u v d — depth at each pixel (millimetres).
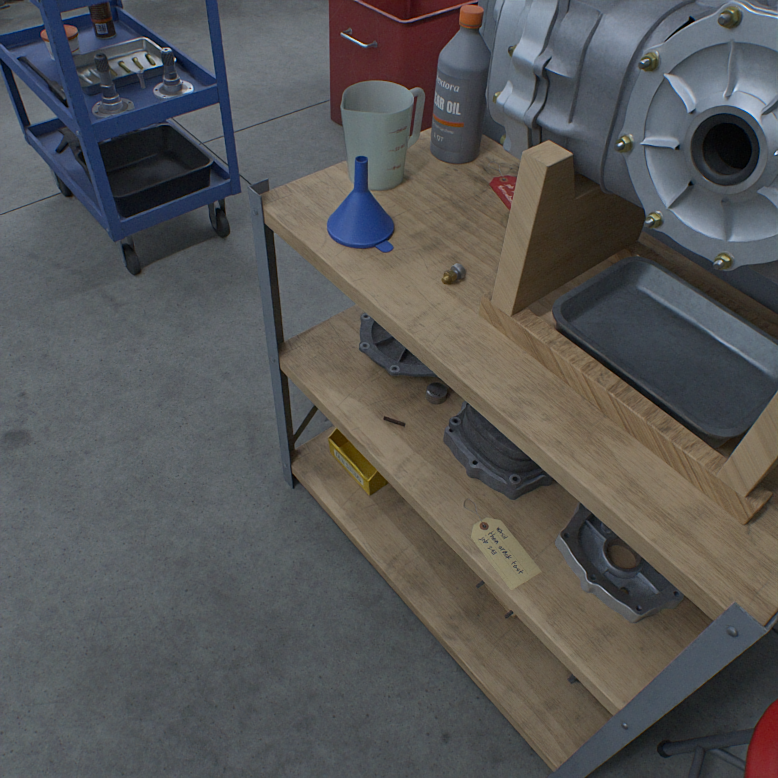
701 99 577
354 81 2589
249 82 3016
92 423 1759
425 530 1490
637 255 960
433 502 1118
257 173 2542
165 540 1554
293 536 1577
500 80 763
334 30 2529
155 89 1888
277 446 1739
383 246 995
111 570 1500
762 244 595
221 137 2700
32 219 2307
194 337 1976
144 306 2051
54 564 1502
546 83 707
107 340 1953
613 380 801
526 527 1096
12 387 1824
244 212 2380
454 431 1177
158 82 1936
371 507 1521
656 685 813
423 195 1092
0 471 1651
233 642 1411
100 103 1825
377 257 984
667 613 1010
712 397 833
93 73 1938
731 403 828
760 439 652
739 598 666
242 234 2298
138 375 1872
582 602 1016
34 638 1393
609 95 659
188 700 1331
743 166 729
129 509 1602
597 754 1030
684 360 872
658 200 657
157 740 1281
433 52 2422
